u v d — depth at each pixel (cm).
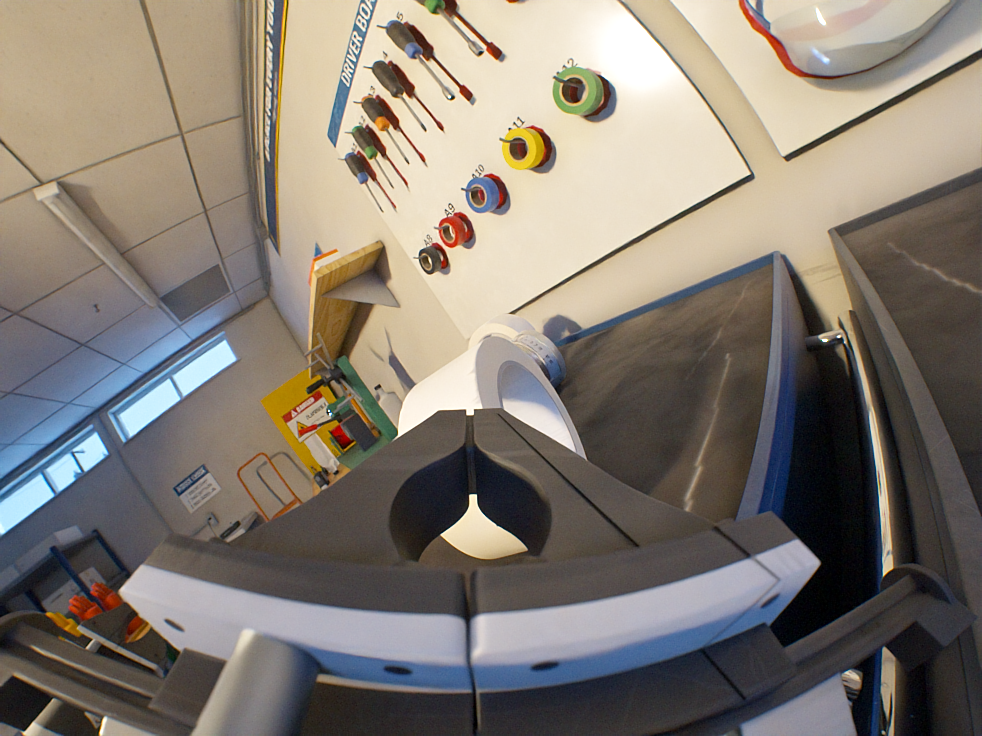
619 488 5.8
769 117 21.3
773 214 27.8
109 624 15.4
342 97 60.4
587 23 26.1
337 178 85.8
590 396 31.9
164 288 161.0
